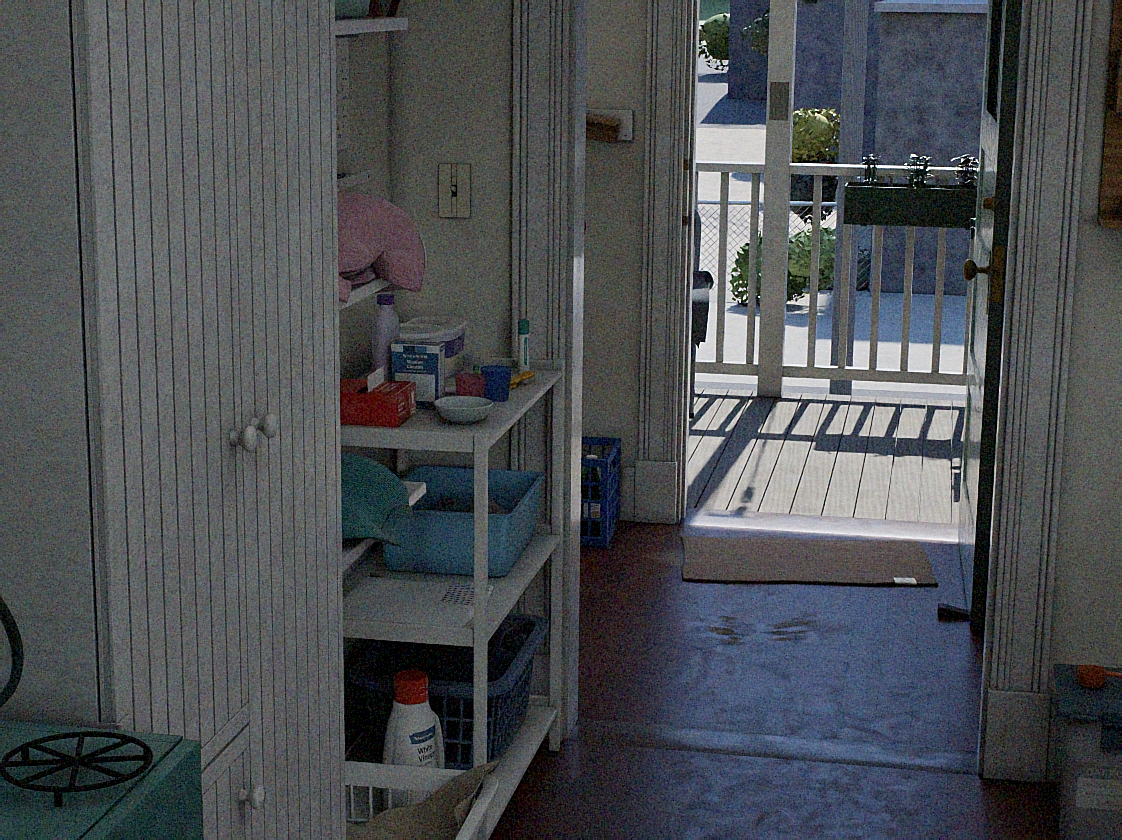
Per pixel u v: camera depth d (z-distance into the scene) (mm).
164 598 2200
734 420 7682
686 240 6035
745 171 7950
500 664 4088
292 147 2546
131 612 2108
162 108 2119
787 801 4114
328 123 2688
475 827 3331
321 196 2679
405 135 4220
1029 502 4111
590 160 6035
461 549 3929
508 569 3953
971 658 4999
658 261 6045
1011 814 4062
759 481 6750
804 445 7280
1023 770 4222
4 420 2034
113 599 2059
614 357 6150
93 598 2059
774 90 7855
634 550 5915
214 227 2288
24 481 2044
